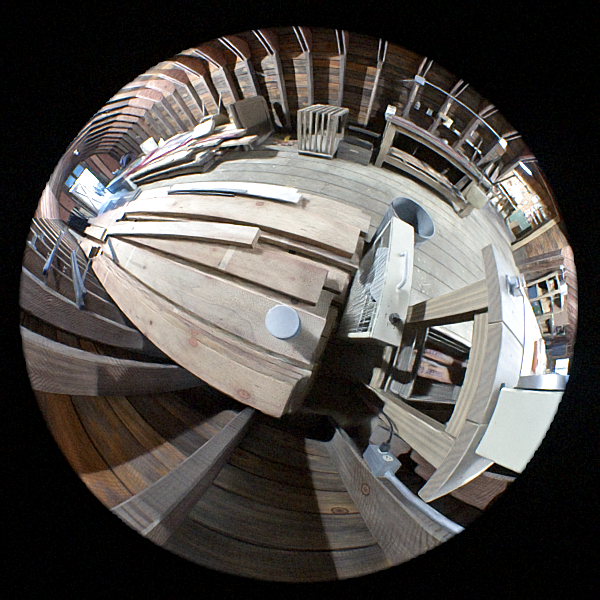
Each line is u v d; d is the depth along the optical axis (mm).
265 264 619
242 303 601
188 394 604
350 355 930
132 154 1234
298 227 654
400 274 471
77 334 189
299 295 592
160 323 537
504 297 138
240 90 684
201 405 576
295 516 135
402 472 338
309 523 112
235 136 1072
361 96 637
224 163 1386
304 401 670
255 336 575
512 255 1175
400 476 307
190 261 681
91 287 504
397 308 448
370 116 928
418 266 1049
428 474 232
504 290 141
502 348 118
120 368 247
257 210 681
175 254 650
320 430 790
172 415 363
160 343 519
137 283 653
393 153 1053
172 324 538
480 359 200
